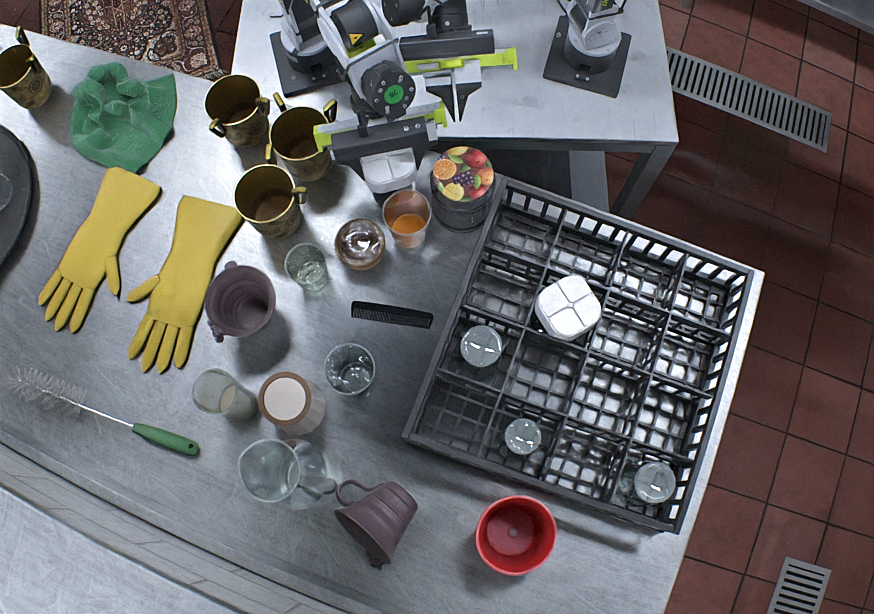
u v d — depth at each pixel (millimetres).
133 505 968
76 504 863
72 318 1110
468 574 1025
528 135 1285
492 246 1056
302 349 1109
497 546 1028
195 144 1200
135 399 1087
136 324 1118
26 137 1208
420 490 1056
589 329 1036
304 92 1306
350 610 936
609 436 1077
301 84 1295
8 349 1105
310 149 1177
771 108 2200
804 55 2261
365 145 932
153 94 1209
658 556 1031
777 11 2307
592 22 1157
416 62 1033
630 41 1323
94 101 1192
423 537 1039
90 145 1172
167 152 1196
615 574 1024
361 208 1168
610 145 1311
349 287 1135
